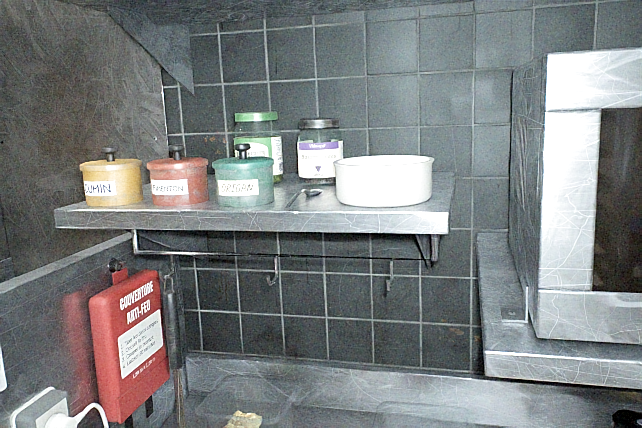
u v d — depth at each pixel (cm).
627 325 55.1
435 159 109.3
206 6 95.4
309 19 110.0
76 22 122.1
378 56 108.1
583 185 53.5
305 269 120.7
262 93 115.3
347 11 107.0
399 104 108.9
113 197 85.9
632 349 57.9
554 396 110.5
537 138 57.6
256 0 91.8
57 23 123.3
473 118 106.1
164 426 119.8
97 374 98.2
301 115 114.2
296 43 111.5
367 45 108.2
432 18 104.4
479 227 109.8
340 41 109.3
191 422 120.8
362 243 116.4
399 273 115.7
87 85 124.5
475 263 111.4
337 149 96.5
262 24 112.5
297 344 124.8
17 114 130.4
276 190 94.8
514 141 84.7
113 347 97.1
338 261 118.5
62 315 90.9
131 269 109.4
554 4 99.0
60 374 90.7
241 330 127.7
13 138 132.0
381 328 119.1
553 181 54.1
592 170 53.1
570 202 54.1
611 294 54.9
